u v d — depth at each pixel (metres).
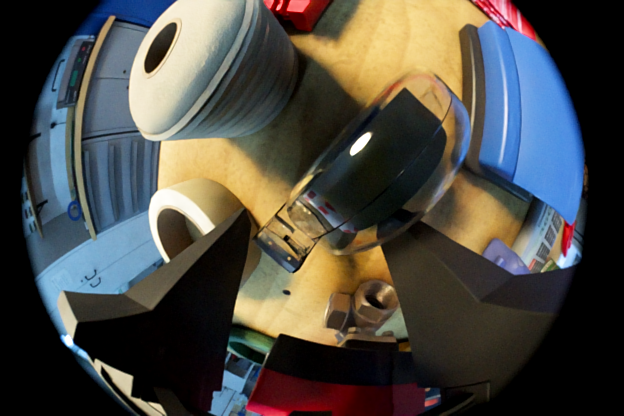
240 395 1.676
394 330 0.135
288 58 0.065
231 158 0.117
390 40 0.070
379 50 0.075
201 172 0.127
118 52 0.258
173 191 0.094
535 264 0.054
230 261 0.058
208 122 0.056
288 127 0.102
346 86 0.087
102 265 0.552
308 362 0.053
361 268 0.120
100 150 0.444
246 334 0.174
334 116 0.094
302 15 0.061
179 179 0.136
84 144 0.323
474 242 0.092
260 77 0.056
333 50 0.081
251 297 0.160
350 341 0.076
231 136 0.092
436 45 0.061
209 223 0.093
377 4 0.060
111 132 0.483
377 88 0.083
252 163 0.115
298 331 0.165
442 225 0.096
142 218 0.933
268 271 0.141
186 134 0.056
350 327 0.098
